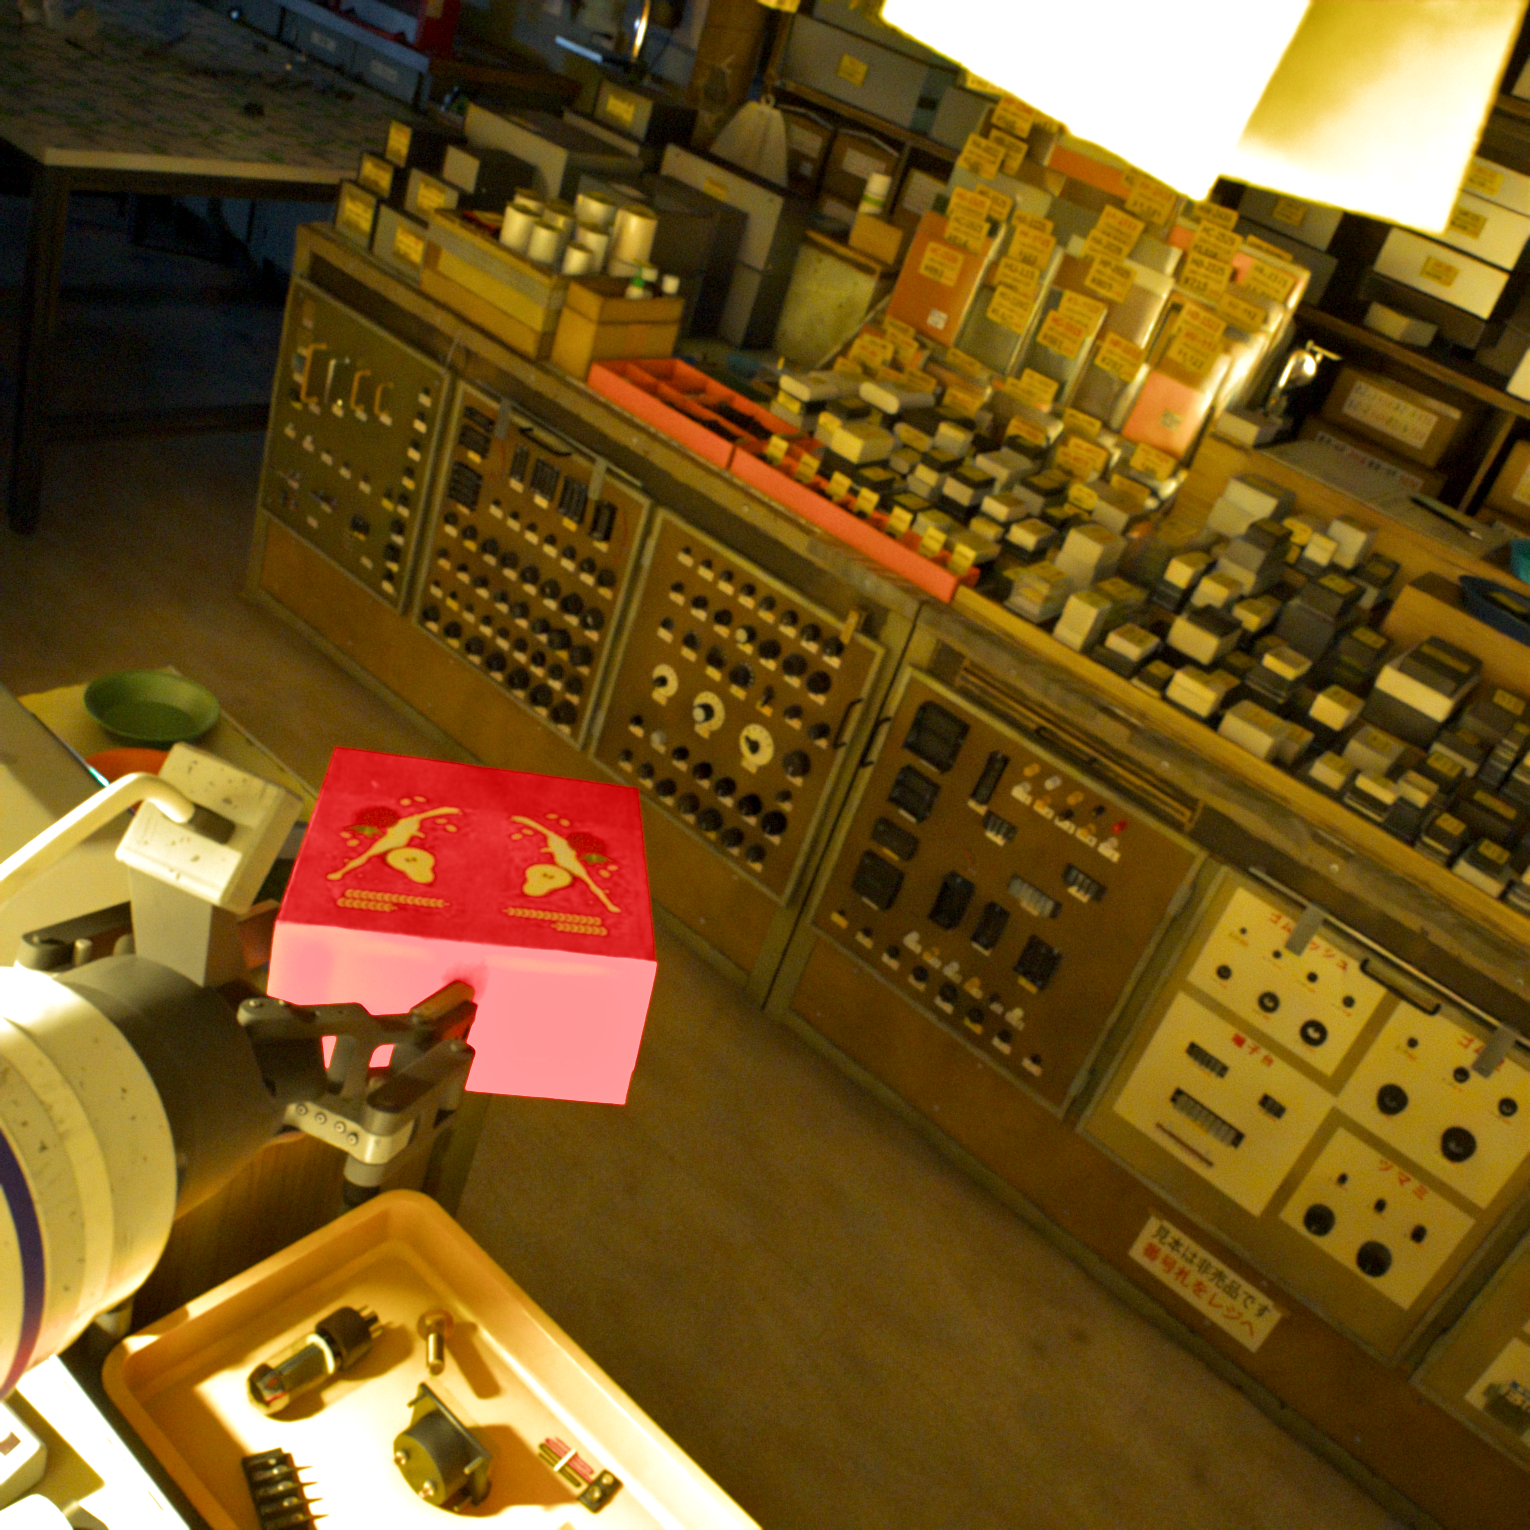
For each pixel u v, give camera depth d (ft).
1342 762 5.811
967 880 6.581
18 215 14.475
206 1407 2.683
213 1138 1.281
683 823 7.576
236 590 9.595
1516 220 8.677
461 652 8.358
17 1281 0.995
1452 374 9.024
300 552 9.122
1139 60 0.508
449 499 8.130
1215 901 5.898
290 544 9.165
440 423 8.015
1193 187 0.507
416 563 8.443
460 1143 3.558
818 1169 6.781
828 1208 6.596
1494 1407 5.594
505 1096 6.561
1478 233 8.817
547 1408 2.907
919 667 6.530
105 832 2.398
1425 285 9.067
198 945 1.317
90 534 9.619
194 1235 2.957
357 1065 1.529
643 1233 6.151
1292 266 7.738
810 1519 5.274
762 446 7.196
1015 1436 5.860
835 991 7.273
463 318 7.863
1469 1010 5.438
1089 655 6.410
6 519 9.445
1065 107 0.527
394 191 8.270
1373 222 10.093
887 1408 5.789
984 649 6.315
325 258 8.353
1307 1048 5.798
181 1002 1.305
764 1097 7.073
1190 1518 5.767
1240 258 7.877
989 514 7.086
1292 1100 5.884
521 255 7.505
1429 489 9.276
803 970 7.361
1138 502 7.811
